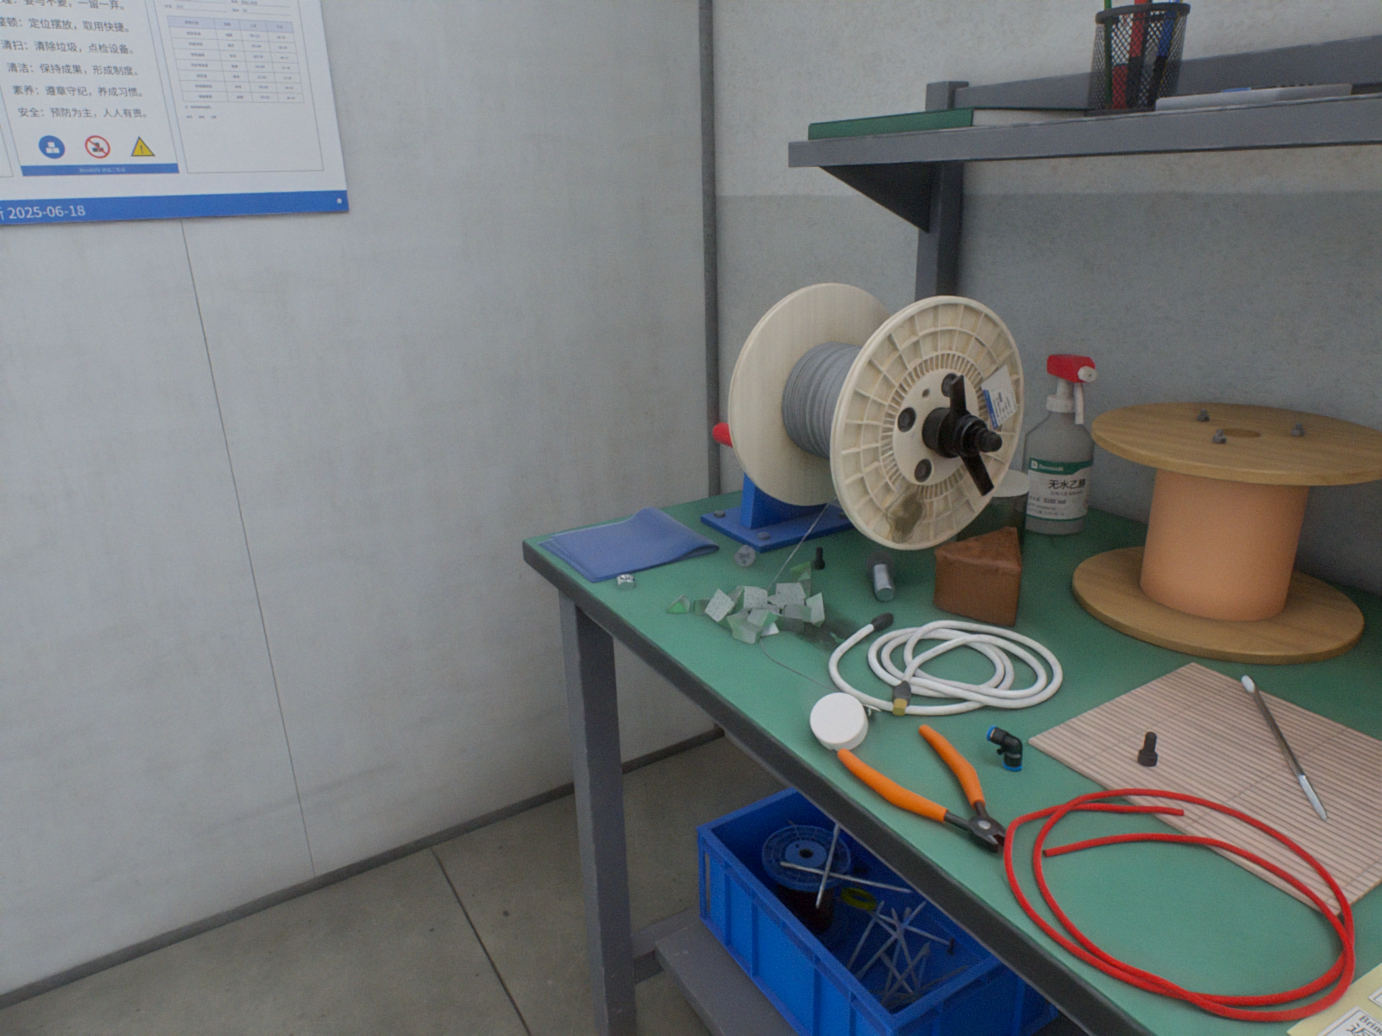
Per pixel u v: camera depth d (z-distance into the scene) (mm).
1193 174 998
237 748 1583
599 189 1643
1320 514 957
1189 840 588
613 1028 1348
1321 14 869
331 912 1679
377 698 1692
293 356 1457
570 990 1501
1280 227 935
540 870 1766
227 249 1369
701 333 1836
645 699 2021
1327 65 841
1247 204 958
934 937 1312
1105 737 699
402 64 1422
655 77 1640
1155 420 905
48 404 1307
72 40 1204
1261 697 732
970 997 1088
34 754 1422
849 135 1072
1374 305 879
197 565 1468
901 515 908
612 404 1776
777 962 1215
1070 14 1081
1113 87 913
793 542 1092
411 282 1519
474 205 1538
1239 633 830
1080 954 506
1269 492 811
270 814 1647
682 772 2045
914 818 623
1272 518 820
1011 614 874
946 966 1275
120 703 1466
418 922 1650
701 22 1654
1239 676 784
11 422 1290
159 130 1279
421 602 1685
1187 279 1026
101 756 1473
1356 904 540
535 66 1527
